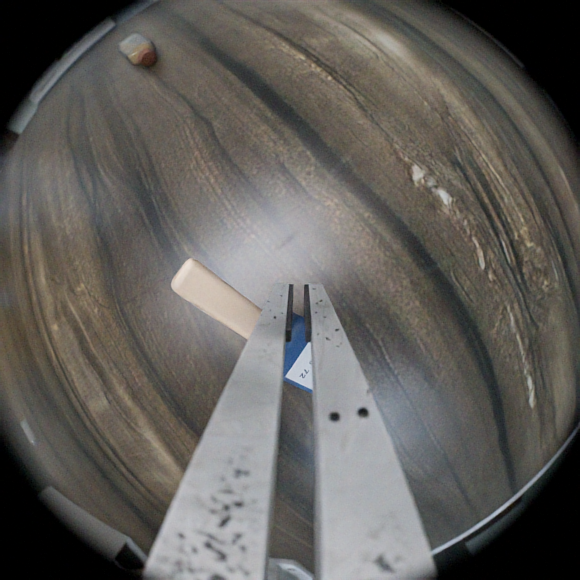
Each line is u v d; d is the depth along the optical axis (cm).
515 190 15.0
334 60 16.5
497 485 15.3
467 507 15.8
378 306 16.9
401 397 16.8
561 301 14.5
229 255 17.9
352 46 16.2
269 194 17.5
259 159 17.5
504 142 14.8
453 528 15.9
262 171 17.5
